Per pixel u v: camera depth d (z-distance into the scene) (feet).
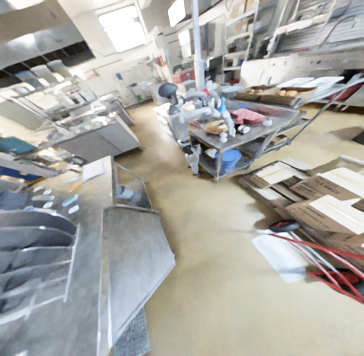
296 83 3.191
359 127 4.974
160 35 8.390
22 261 1.318
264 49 7.292
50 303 1.230
